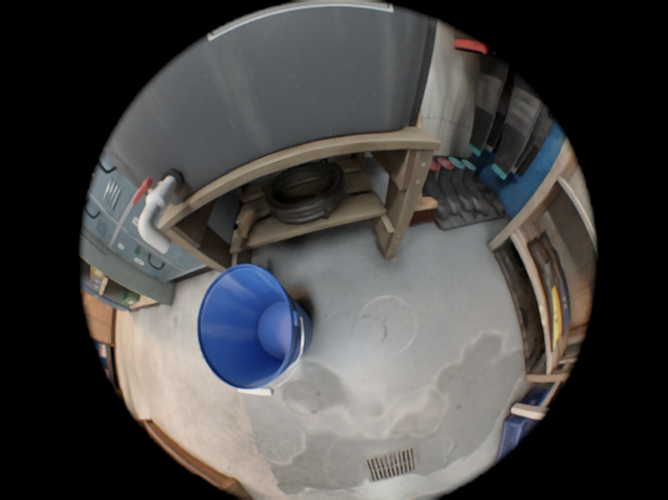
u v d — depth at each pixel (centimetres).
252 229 43.2
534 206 21.9
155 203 10.0
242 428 28.1
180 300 56.6
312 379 39.3
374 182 76.3
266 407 34.1
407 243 57.6
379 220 44.7
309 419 32.1
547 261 23.2
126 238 20.1
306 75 9.0
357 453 23.5
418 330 42.8
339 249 59.5
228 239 55.7
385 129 17.8
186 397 30.7
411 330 43.2
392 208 37.2
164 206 11.7
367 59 7.4
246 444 23.6
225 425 27.3
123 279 23.3
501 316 37.4
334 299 51.0
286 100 11.5
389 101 13.3
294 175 48.1
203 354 21.9
